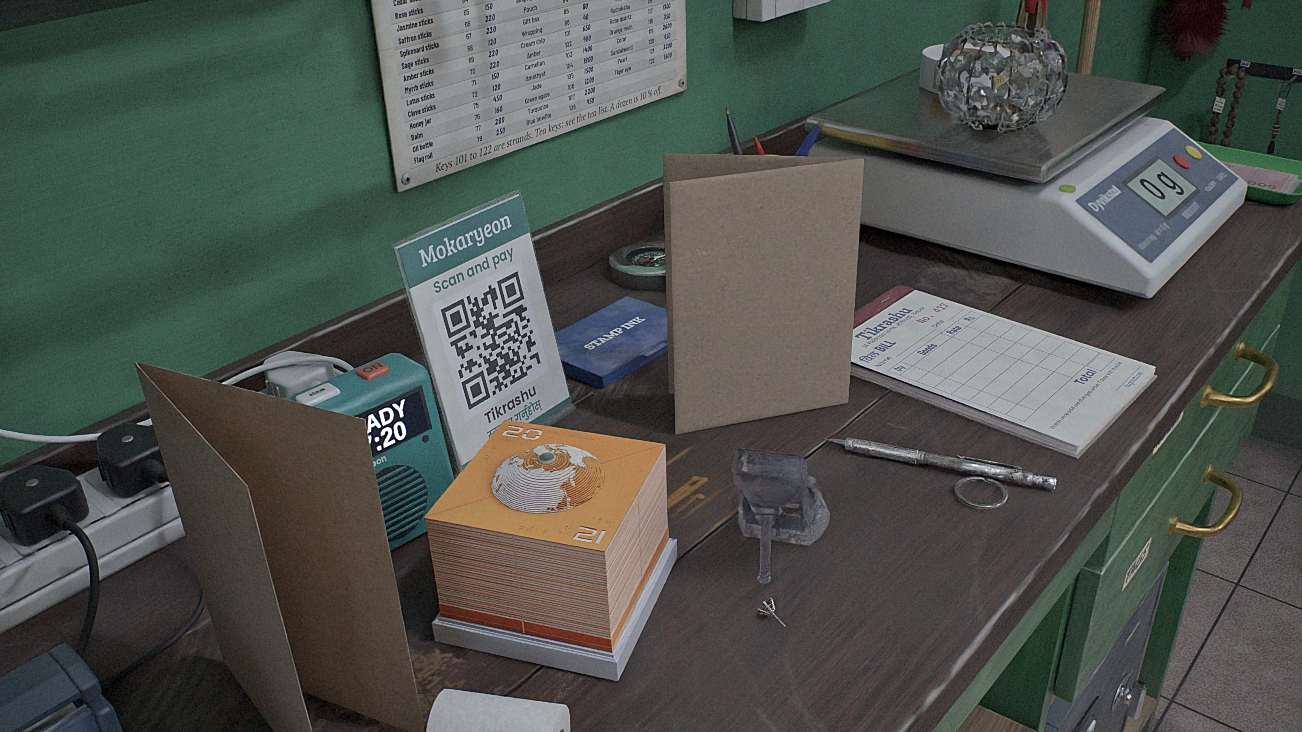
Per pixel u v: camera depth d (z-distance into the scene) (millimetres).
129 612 606
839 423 756
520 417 741
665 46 999
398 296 837
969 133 951
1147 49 2082
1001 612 588
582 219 968
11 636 590
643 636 580
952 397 763
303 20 720
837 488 690
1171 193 962
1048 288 931
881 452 712
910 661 558
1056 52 919
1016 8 1567
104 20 622
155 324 705
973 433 740
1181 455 985
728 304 712
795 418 764
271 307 769
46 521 601
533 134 906
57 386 666
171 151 678
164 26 650
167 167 679
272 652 464
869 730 519
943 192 955
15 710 454
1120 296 905
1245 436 1274
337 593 497
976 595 599
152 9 642
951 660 557
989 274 959
